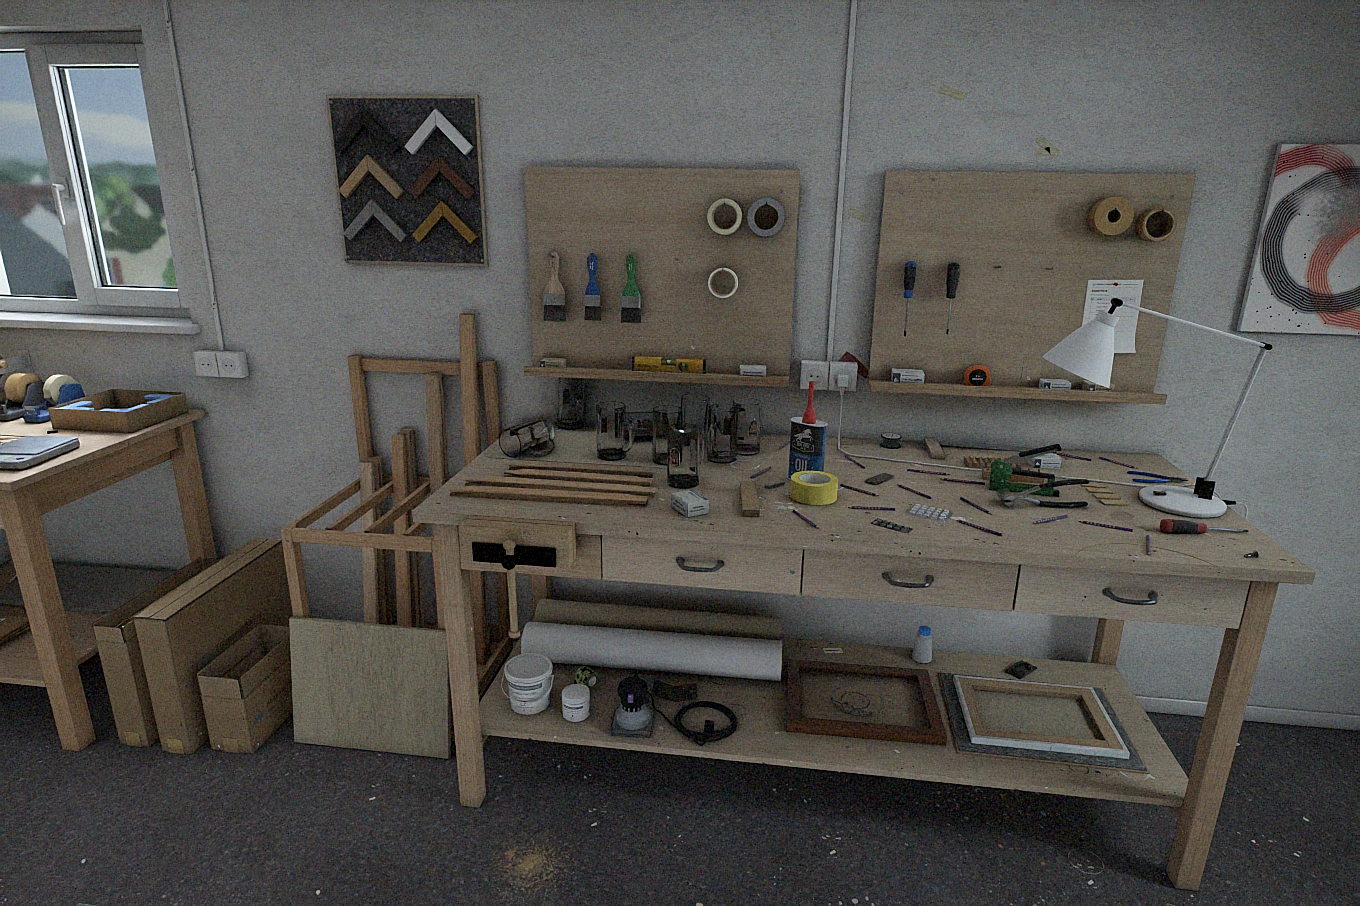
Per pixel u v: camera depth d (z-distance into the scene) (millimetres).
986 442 2541
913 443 2540
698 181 2394
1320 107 2150
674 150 2407
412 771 2414
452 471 2828
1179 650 2659
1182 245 2296
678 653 2471
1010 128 2267
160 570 3130
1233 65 2149
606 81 2375
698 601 2849
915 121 2294
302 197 2606
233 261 2705
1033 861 2121
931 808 2297
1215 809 1960
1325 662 2604
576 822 2230
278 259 2681
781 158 2373
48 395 2737
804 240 2433
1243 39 2128
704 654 2463
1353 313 2269
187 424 2841
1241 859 2136
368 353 2738
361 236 2603
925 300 2407
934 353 2450
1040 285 2351
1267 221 2229
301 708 2503
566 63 2375
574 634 2523
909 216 2343
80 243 2852
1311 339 2323
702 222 2428
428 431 2706
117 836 2162
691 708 2358
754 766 2454
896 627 2774
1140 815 2282
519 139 2459
